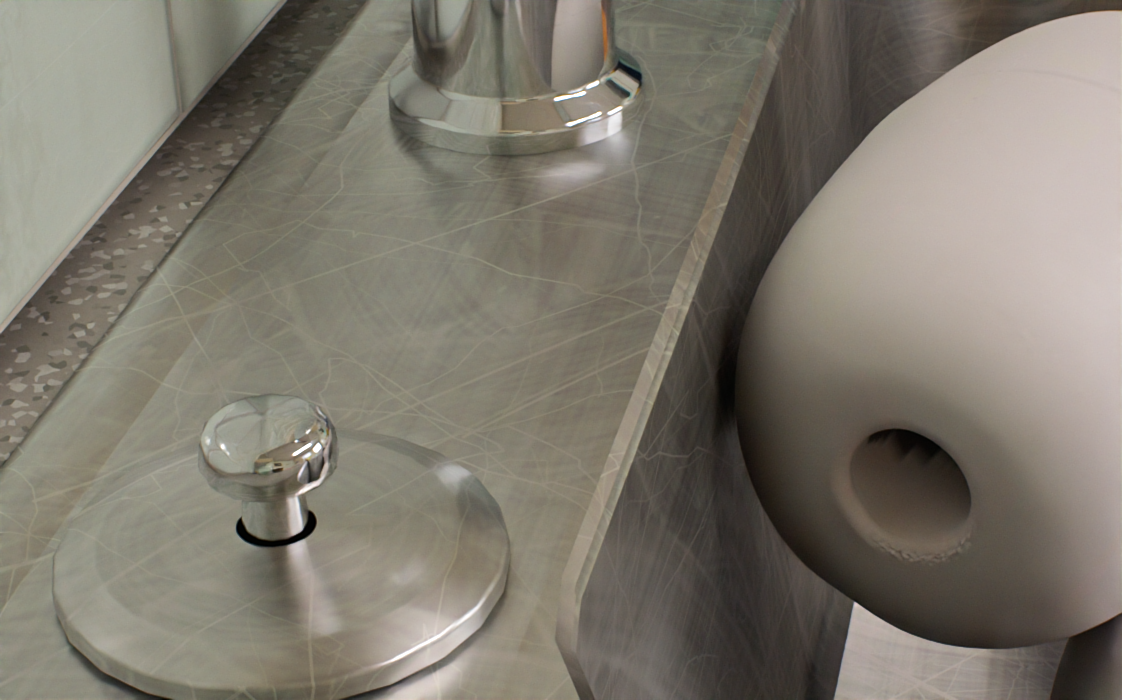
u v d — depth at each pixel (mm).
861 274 429
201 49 488
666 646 411
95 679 328
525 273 429
